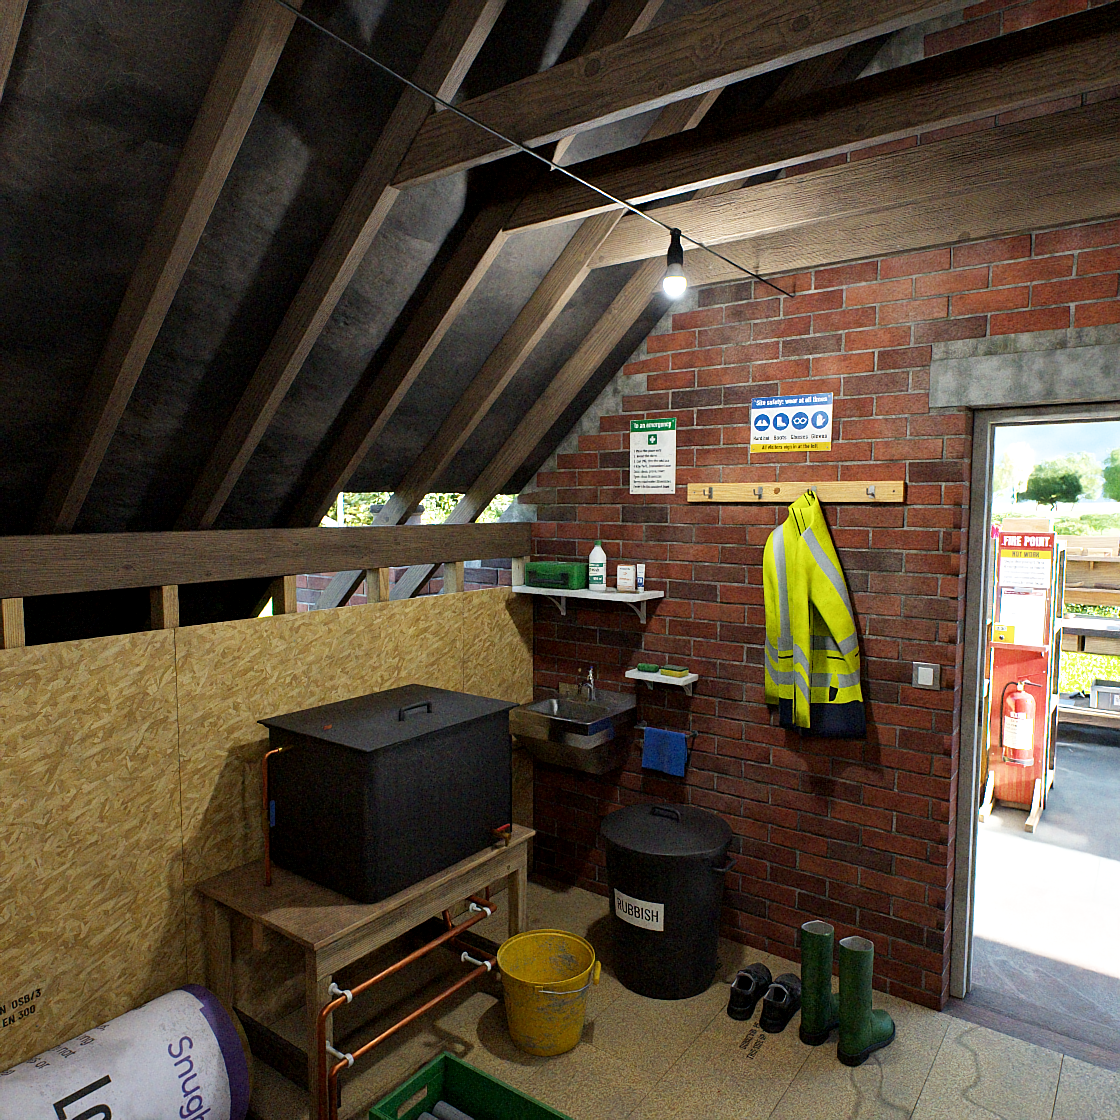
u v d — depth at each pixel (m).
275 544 2.622
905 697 2.760
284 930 2.135
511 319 2.709
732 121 1.818
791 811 3.029
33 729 2.071
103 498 2.296
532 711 3.298
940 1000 2.757
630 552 3.371
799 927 3.038
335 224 2.012
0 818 2.022
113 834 2.245
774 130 1.763
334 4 1.610
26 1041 2.094
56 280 1.724
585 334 3.023
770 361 2.970
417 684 2.994
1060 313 2.430
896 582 2.755
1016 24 2.448
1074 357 2.413
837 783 2.918
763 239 2.616
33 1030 2.106
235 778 2.536
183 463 2.371
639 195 1.968
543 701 3.472
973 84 1.534
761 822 3.107
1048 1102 2.344
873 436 2.769
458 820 2.523
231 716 2.515
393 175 1.888
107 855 2.235
